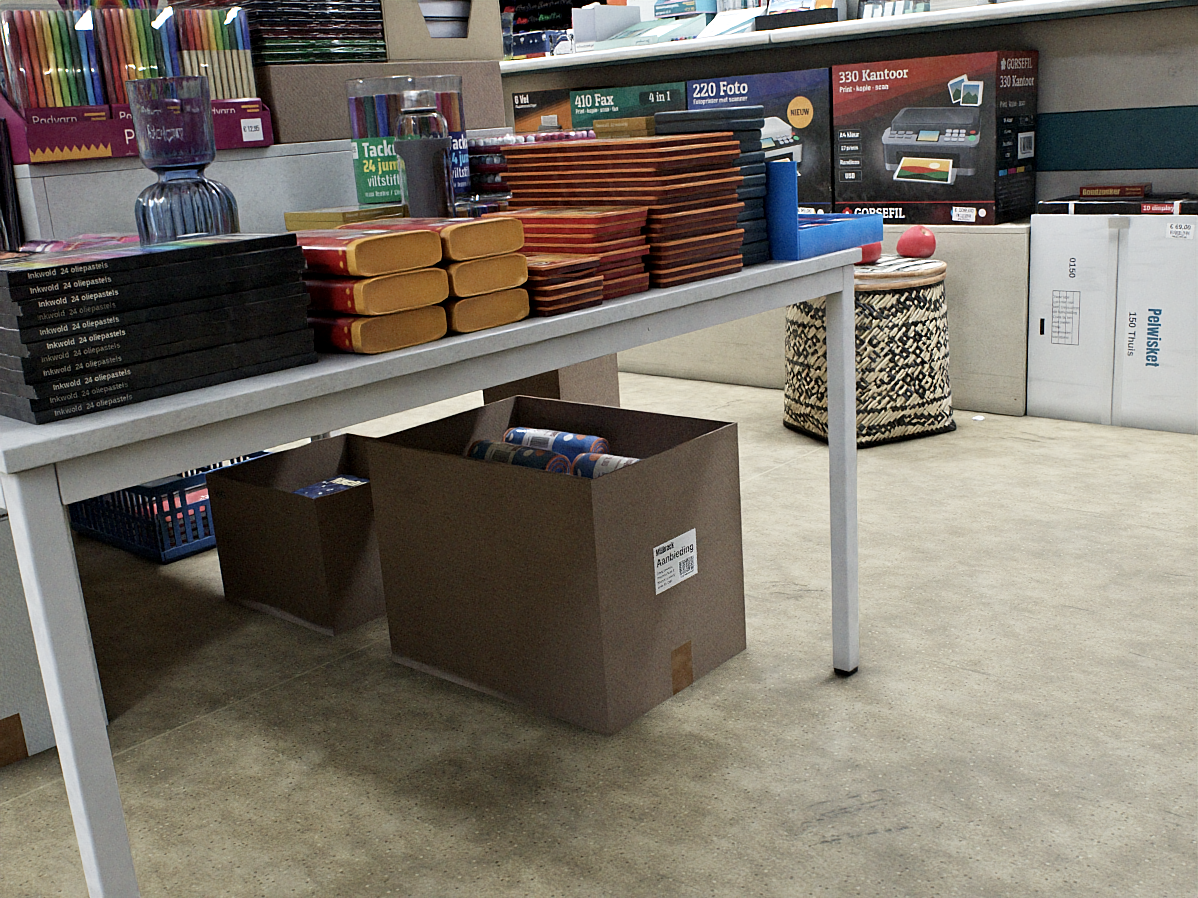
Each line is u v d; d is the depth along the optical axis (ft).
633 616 5.581
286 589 7.075
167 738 5.823
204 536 8.435
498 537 5.709
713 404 11.691
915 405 9.848
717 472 5.959
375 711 5.955
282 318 3.511
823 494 8.774
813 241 5.233
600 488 5.287
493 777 5.275
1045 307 10.145
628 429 6.483
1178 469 8.765
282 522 6.925
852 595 5.873
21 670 5.656
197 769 5.513
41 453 2.868
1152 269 9.494
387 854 4.762
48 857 4.892
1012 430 10.076
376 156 5.252
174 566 8.223
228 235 3.621
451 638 6.132
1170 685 5.646
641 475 5.498
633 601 5.567
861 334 9.622
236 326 3.405
